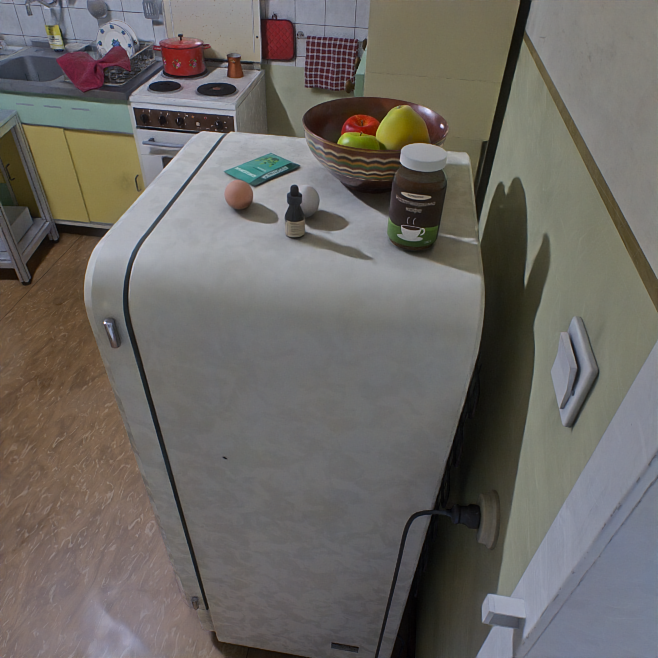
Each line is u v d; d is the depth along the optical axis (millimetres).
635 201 455
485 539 774
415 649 1470
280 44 2762
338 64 2731
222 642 1533
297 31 2734
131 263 746
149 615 1581
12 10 2872
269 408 818
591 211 554
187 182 909
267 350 740
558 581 491
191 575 1248
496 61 1046
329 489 935
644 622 500
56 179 2843
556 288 637
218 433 878
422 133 836
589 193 566
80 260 2930
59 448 2010
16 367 2315
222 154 976
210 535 1106
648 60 463
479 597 828
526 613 567
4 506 1827
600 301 502
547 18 842
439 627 1143
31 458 1973
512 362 800
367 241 769
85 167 2789
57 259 2930
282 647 1452
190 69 2649
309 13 2674
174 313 727
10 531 1761
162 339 756
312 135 809
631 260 449
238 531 1078
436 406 762
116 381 834
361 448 848
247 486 967
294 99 2954
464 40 1031
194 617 1581
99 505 1840
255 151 991
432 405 762
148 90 2521
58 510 1822
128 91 2478
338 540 1042
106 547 1730
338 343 714
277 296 708
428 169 673
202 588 1309
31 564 1682
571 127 654
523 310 774
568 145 657
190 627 1560
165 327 741
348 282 708
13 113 2581
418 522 960
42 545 1729
